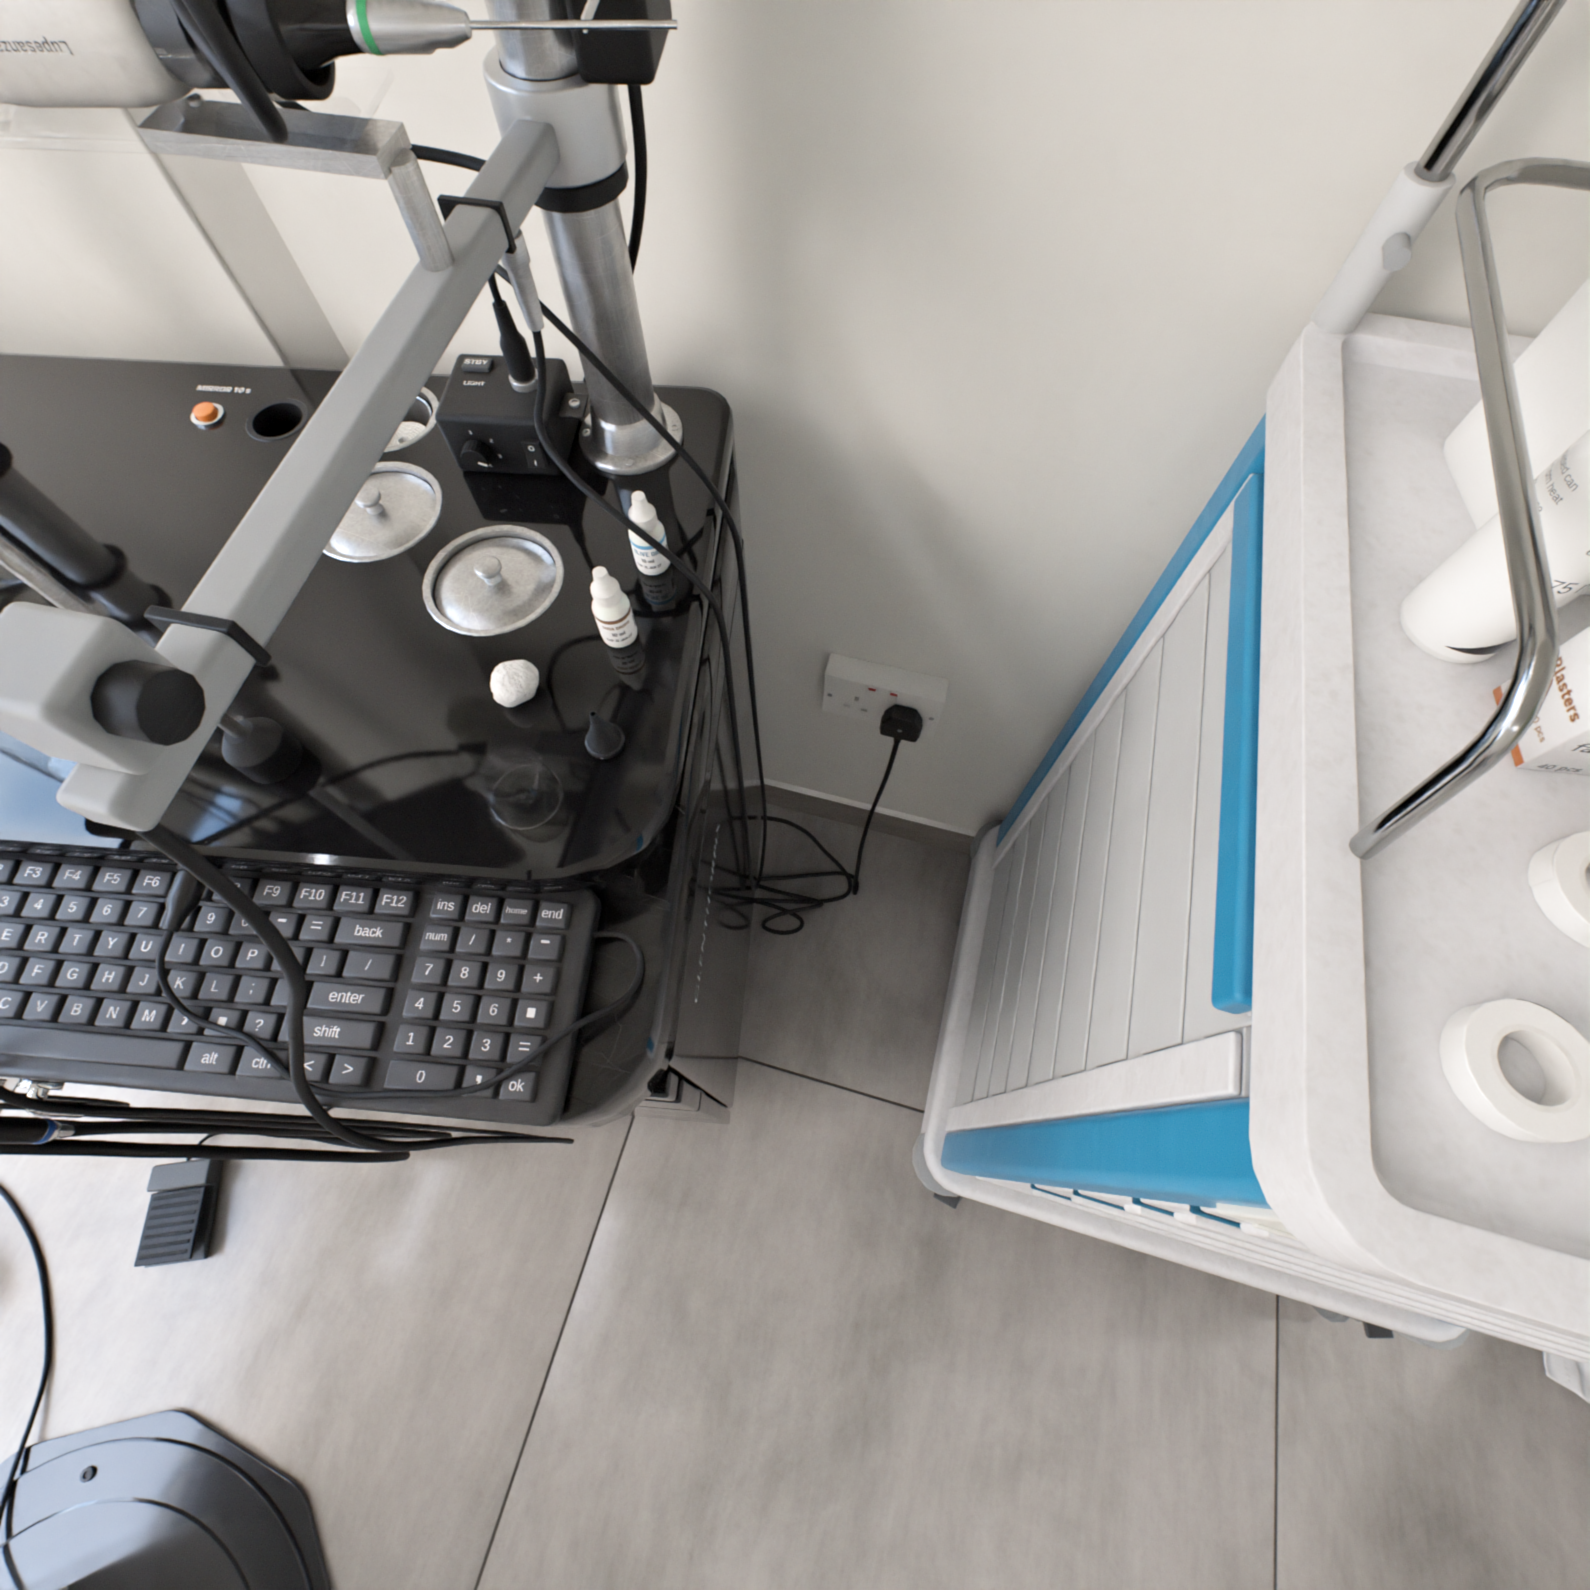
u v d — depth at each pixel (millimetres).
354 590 530
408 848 449
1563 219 410
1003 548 719
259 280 660
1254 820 367
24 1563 948
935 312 544
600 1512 977
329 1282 1085
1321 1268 540
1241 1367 1034
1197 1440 1002
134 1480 984
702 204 523
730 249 545
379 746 478
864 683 921
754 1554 958
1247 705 394
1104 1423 1010
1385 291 460
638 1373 1037
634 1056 454
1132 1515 971
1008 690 910
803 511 747
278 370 627
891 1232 1105
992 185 468
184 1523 963
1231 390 536
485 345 677
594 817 456
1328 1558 952
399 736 480
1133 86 411
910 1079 1192
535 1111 429
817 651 947
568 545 545
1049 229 480
